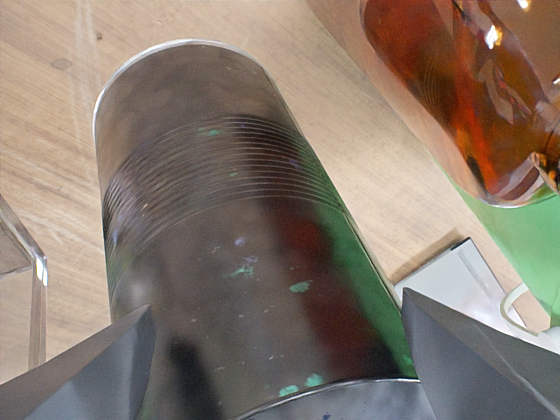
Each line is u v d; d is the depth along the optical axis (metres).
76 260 0.341
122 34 0.268
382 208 0.395
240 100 0.241
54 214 0.317
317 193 0.205
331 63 0.312
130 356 0.135
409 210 0.405
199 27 0.277
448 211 0.419
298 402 0.240
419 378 0.144
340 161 0.357
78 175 0.307
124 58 0.276
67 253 0.336
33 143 0.288
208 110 0.229
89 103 0.284
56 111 0.281
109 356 0.124
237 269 0.165
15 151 0.288
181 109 0.231
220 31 0.282
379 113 0.344
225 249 0.172
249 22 0.284
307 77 0.313
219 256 0.170
